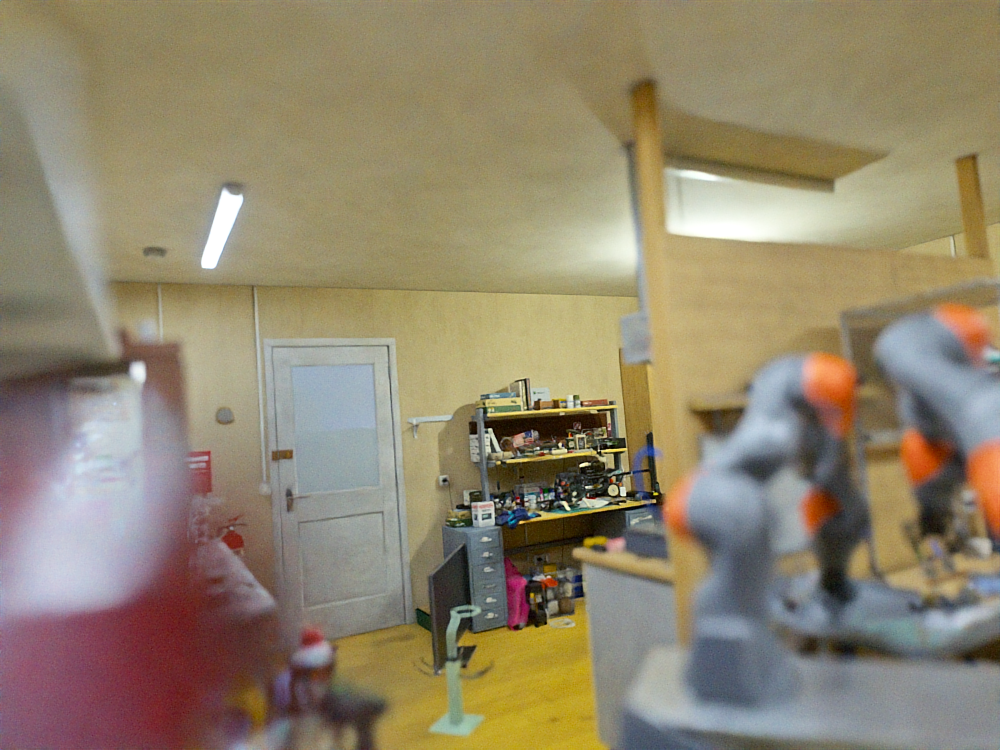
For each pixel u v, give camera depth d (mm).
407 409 5082
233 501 155
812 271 2481
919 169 3273
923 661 1542
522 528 5447
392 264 4346
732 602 1363
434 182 2961
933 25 1997
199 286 4479
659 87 2251
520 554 5416
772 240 2394
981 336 1431
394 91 2146
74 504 144
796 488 2318
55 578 128
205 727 122
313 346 4796
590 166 2911
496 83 2144
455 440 5243
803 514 1761
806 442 1629
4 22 441
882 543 2524
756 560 1349
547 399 5452
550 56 2009
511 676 3762
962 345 1384
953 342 1427
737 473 1496
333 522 4756
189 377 4399
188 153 2484
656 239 2175
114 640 124
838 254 2562
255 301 4627
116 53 1830
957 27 2018
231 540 145
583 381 5863
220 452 177
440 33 1850
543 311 5737
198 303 4467
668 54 2047
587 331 5933
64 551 133
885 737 1164
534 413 5231
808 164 3088
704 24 1902
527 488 5345
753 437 1491
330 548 4726
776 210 3784
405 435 5056
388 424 5004
